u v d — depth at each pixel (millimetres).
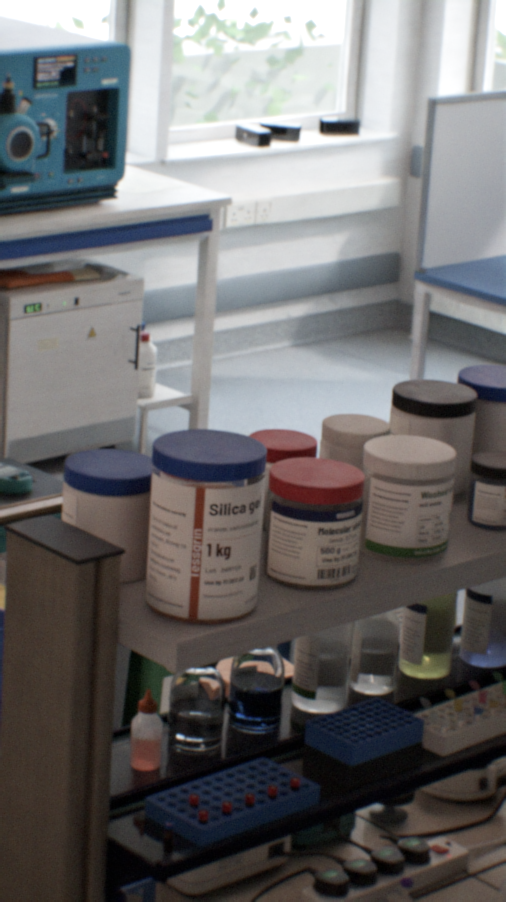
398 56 9753
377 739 3026
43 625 2756
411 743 3076
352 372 9444
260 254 9533
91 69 7706
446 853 3629
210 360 8341
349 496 2861
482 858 3686
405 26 9735
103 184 7874
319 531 2858
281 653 6026
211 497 2712
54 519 2807
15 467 6209
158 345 9296
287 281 9638
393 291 10102
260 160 9398
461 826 3771
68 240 7748
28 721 2810
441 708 3199
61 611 2727
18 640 2797
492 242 8289
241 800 2920
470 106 8026
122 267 9073
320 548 2865
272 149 9384
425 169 7939
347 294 9922
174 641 2712
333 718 3080
